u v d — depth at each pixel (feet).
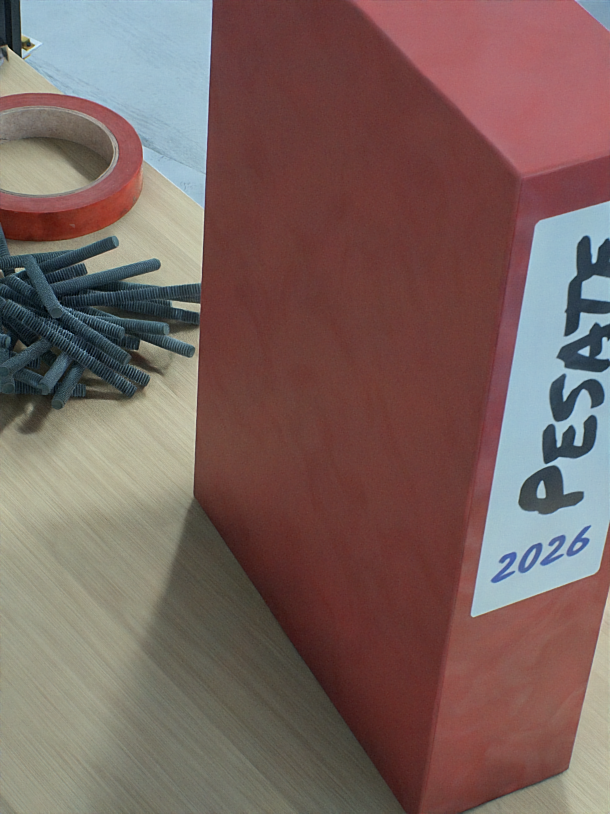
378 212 2.274
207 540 2.996
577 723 2.662
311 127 2.368
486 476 2.252
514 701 2.558
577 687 2.607
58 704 2.756
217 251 2.720
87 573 2.933
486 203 2.058
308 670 2.827
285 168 2.461
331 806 2.661
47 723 2.731
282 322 2.591
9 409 3.175
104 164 3.658
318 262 2.448
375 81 2.199
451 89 2.092
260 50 2.436
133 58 9.360
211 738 2.730
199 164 8.791
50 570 2.933
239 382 2.773
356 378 2.439
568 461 2.306
